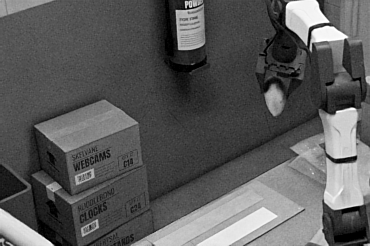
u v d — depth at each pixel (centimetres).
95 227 274.0
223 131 342.9
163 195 332.6
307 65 364.6
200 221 173.3
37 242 78.9
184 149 330.9
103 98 292.0
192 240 167.7
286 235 168.0
